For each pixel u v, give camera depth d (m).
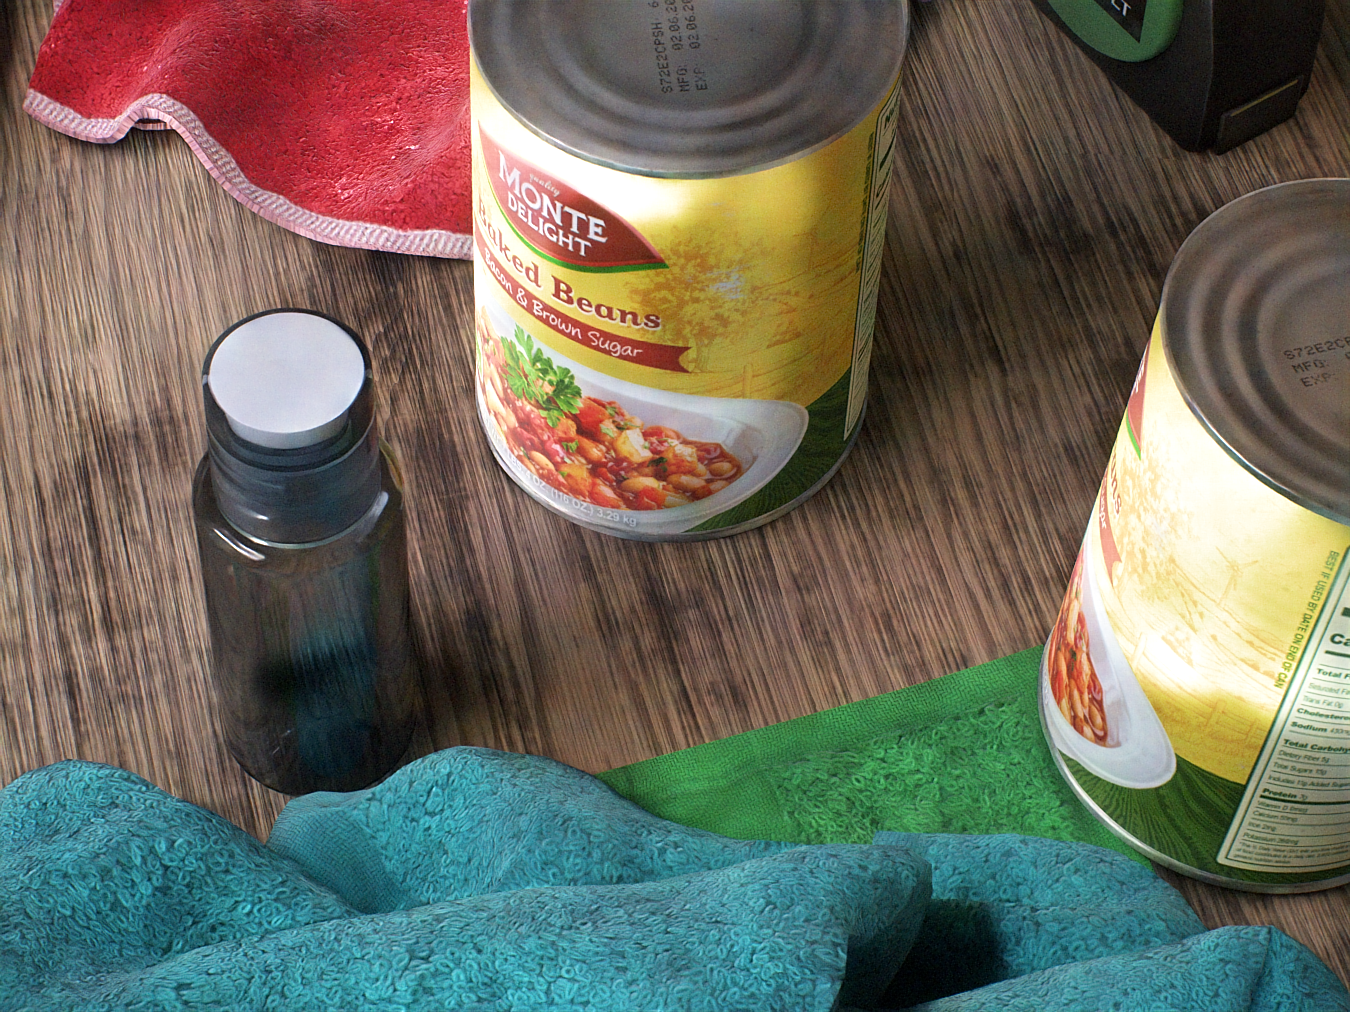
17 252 0.686
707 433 0.624
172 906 0.541
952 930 0.566
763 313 0.601
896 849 0.543
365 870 0.582
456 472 0.657
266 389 0.542
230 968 0.513
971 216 0.700
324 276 0.685
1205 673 0.564
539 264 0.599
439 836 0.583
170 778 0.614
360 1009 0.508
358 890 0.579
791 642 0.636
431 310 0.680
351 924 0.523
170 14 0.714
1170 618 0.563
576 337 0.608
